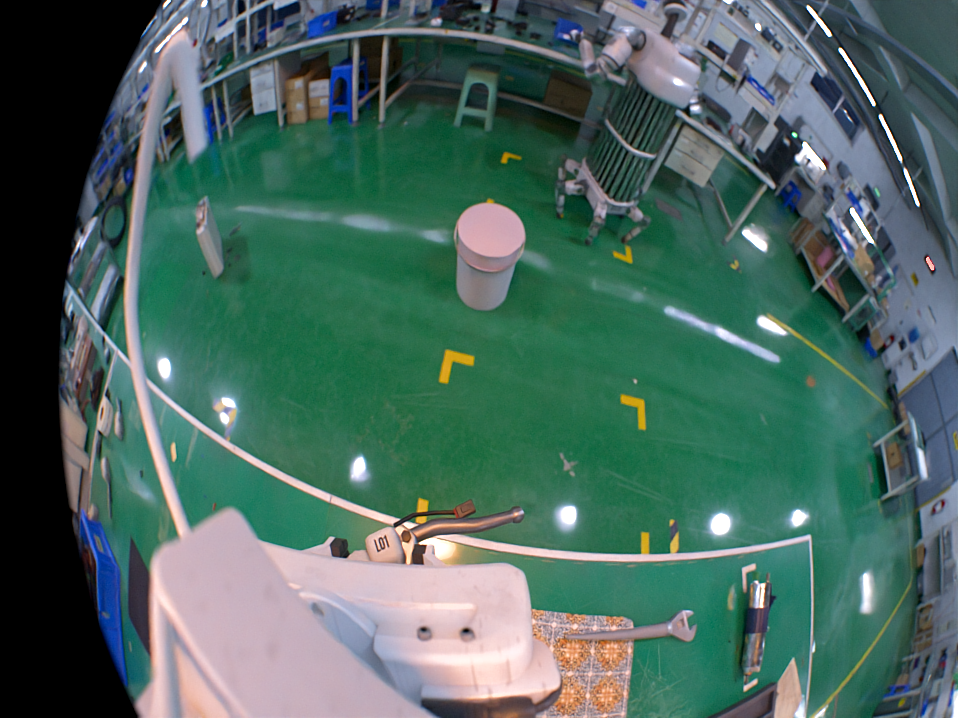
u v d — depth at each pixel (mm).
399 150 1903
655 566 535
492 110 2184
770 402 2132
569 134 2697
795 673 499
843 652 1441
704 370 1973
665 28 1142
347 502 404
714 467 1697
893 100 1755
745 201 3811
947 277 2750
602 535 1345
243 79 1824
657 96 1288
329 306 1294
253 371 1001
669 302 2112
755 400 2065
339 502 398
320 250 1382
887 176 3854
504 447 1361
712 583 553
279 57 1091
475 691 91
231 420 863
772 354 2402
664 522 1463
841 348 3402
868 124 3086
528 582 460
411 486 1158
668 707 421
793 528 1742
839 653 1427
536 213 2026
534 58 3651
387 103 1877
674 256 2375
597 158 1825
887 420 3654
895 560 2290
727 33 3269
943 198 1637
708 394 1902
